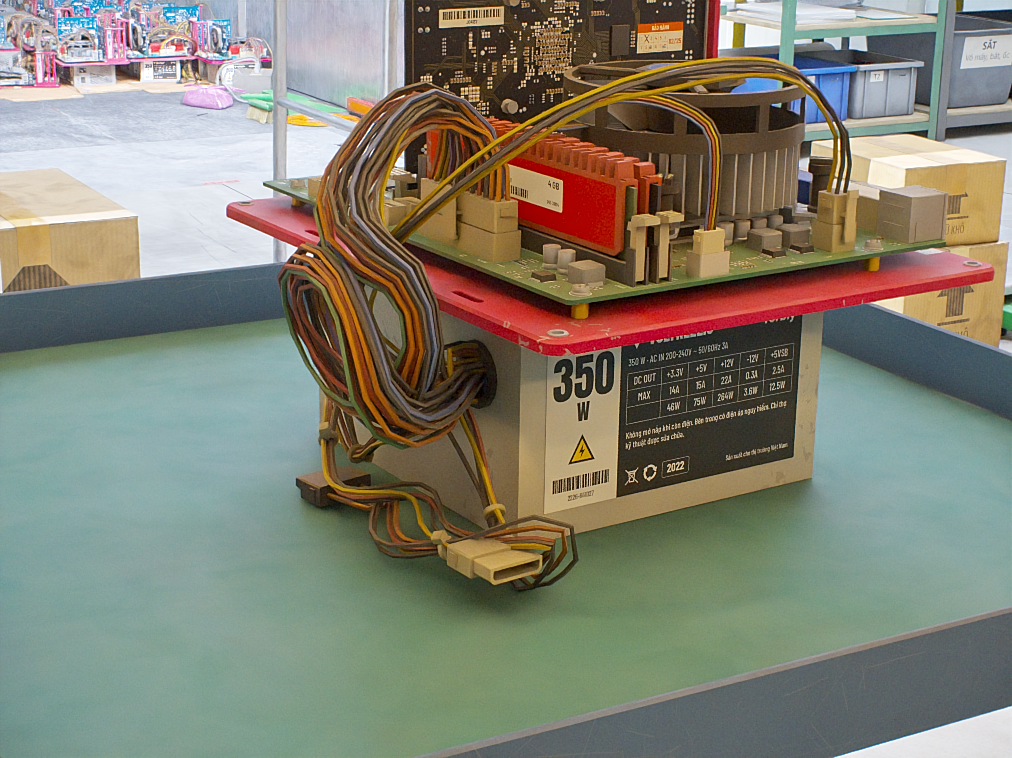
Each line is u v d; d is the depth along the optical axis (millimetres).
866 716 538
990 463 762
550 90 771
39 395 828
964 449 778
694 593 633
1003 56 6024
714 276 646
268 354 894
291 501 709
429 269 682
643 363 678
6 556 654
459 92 748
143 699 553
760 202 686
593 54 779
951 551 672
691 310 633
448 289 655
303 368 873
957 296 3577
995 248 3595
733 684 509
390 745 529
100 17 7264
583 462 674
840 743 536
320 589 631
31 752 521
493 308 632
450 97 655
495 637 597
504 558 610
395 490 722
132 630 598
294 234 735
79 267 2789
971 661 554
